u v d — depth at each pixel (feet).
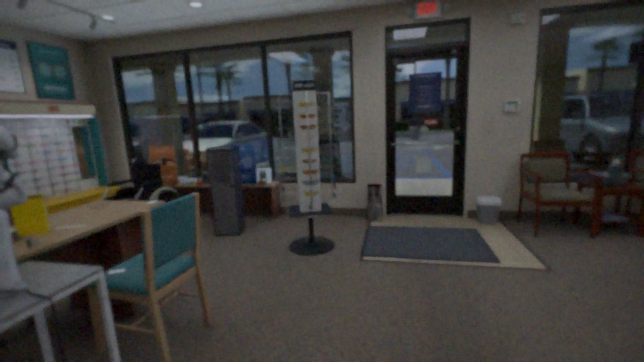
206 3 11.790
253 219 14.861
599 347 5.925
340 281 8.790
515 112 12.476
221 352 6.260
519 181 12.914
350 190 14.574
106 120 16.839
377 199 13.343
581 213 11.962
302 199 10.657
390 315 7.177
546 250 10.122
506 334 6.388
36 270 4.448
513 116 12.518
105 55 16.107
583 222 12.448
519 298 7.596
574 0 11.386
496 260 9.553
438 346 6.145
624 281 8.118
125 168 17.150
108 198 12.480
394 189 14.440
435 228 12.494
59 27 13.699
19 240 5.894
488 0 11.971
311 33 13.642
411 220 13.656
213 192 12.517
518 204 13.086
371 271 9.279
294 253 10.804
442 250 10.437
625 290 7.720
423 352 6.008
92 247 7.339
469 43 12.524
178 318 7.439
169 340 6.685
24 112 12.737
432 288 8.214
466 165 13.251
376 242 11.368
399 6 12.685
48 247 5.587
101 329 6.331
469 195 13.450
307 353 6.123
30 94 13.641
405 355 5.954
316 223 13.852
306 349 6.232
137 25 13.920
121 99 16.626
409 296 7.899
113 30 14.459
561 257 9.595
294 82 9.955
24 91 13.382
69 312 7.899
